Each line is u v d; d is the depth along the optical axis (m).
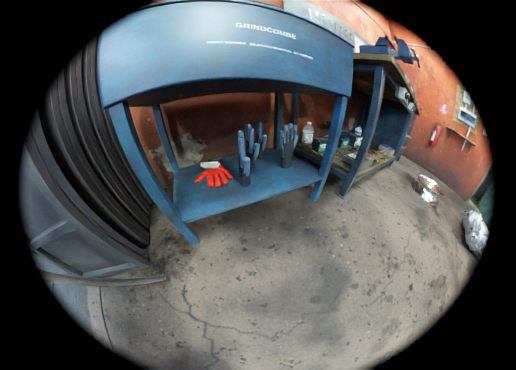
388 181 0.897
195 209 0.461
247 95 0.698
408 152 1.429
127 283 0.180
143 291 0.301
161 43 0.082
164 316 0.234
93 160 0.254
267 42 0.150
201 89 0.299
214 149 0.867
